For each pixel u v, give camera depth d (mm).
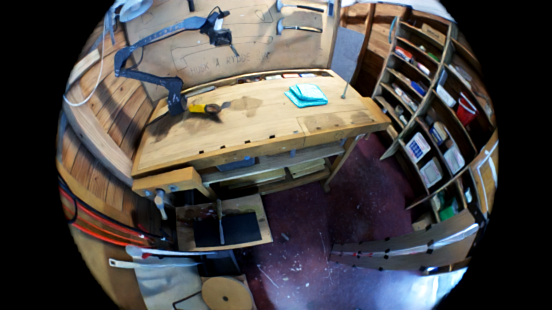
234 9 495
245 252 937
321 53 881
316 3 529
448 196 617
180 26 332
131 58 419
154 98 757
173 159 479
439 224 180
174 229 802
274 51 812
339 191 1251
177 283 460
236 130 565
